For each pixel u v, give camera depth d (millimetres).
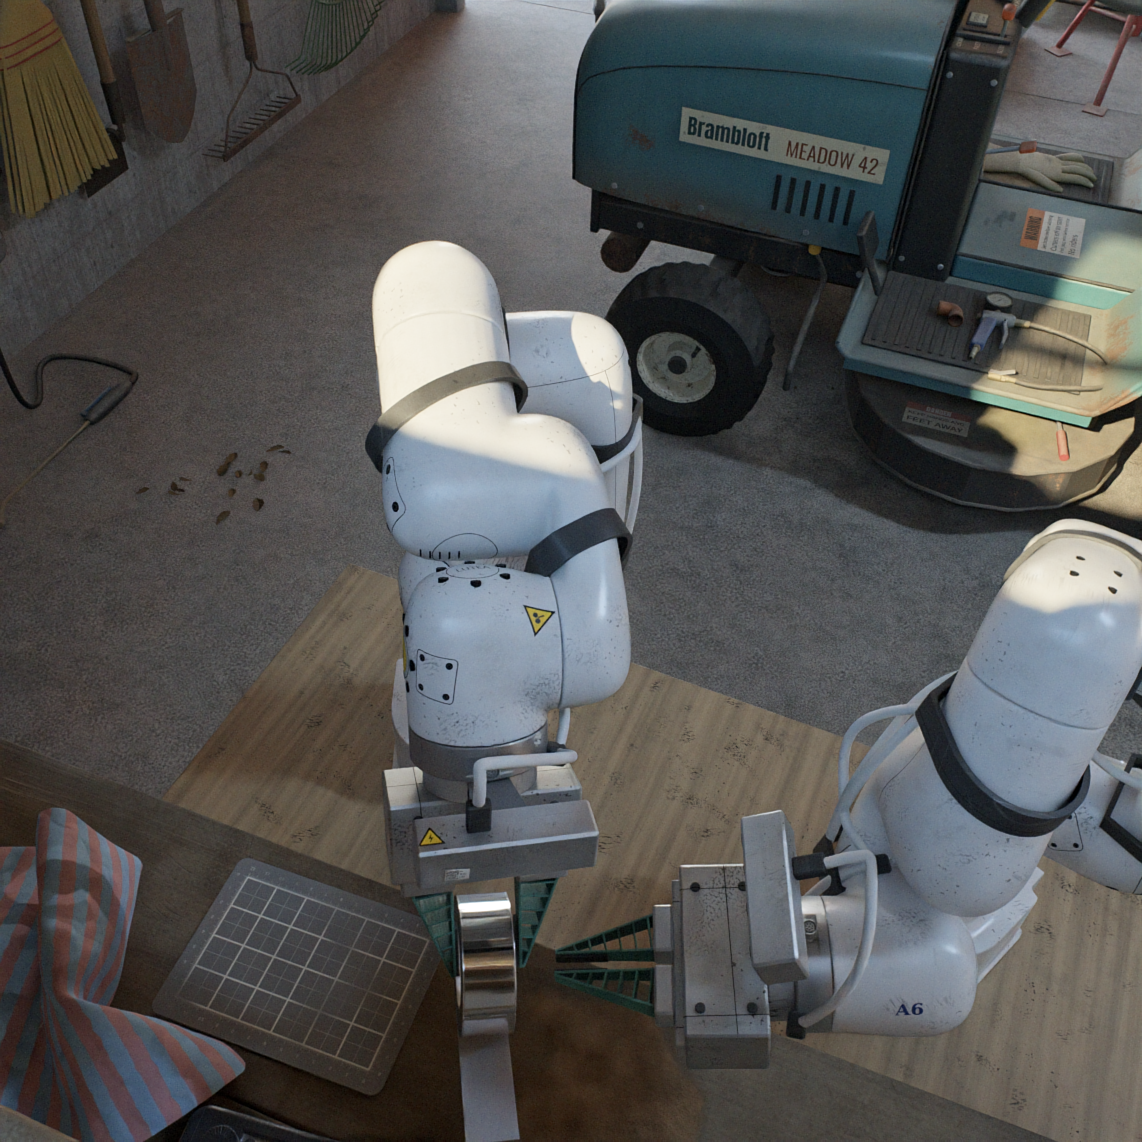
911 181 2321
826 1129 803
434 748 628
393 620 1246
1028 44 4236
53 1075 803
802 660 2231
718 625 2286
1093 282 2370
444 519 646
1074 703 587
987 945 931
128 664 2178
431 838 573
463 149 3576
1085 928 1025
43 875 828
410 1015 846
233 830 948
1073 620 580
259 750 1128
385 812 667
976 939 935
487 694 615
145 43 2767
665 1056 831
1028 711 596
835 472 2604
